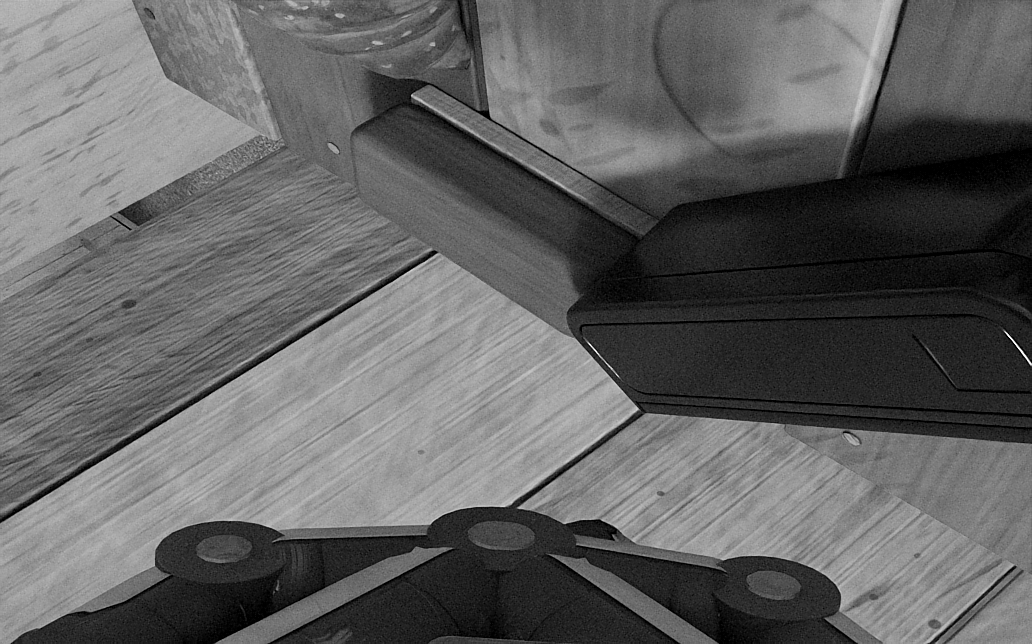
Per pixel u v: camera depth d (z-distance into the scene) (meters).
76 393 0.574
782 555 0.505
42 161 0.579
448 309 0.594
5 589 0.513
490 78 0.399
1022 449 0.359
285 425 0.557
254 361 0.585
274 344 0.587
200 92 0.573
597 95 0.367
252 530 0.172
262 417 0.561
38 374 0.582
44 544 0.525
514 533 0.174
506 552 0.170
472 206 0.396
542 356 0.574
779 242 0.308
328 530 0.174
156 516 0.531
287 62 0.488
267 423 0.558
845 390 0.293
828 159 0.321
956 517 0.413
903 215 0.279
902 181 0.294
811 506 0.518
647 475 0.531
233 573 0.161
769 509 0.518
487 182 0.400
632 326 0.341
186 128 0.625
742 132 0.335
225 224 0.637
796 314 0.283
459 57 0.382
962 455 0.382
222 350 0.585
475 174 0.402
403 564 0.165
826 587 0.168
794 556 0.504
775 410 0.323
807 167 0.329
